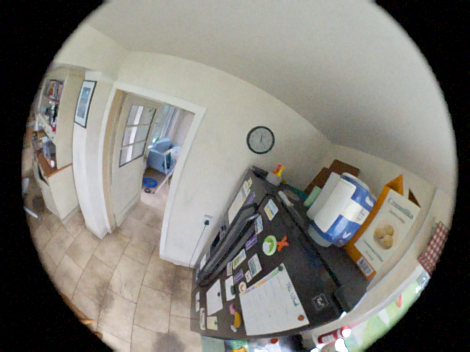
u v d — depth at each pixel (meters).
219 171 1.009
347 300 0.089
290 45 0.270
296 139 1.001
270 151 1.008
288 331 0.118
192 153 0.926
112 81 0.518
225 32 0.302
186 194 1.040
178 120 4.069
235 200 0.905
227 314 0.339
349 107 0.404
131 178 1.512
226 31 0.294
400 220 0.150
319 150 1.071
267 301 0.248
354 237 0.314
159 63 0.612
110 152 0.884
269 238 0.395
